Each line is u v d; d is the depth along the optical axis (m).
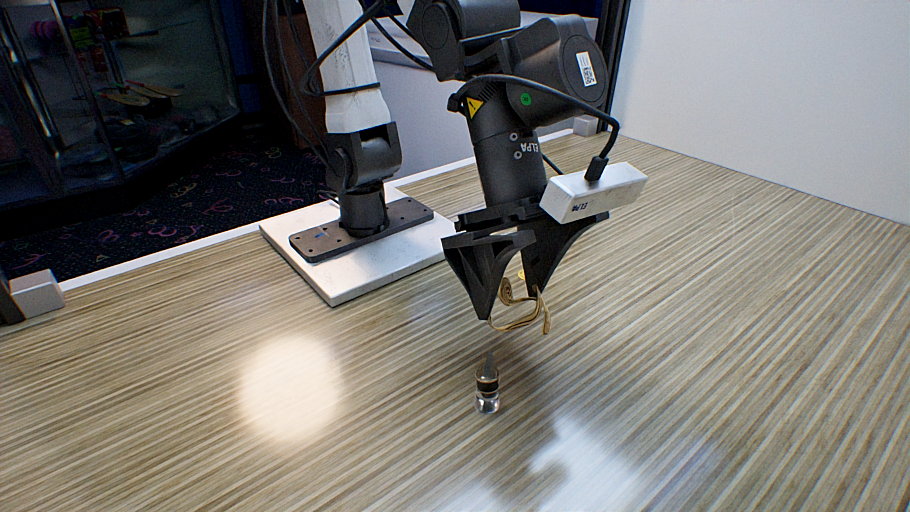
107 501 0.359
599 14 5.996
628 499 0.366
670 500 0.365
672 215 0.755
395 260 0.612
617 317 0.546
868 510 0.357
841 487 0.373
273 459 0.392
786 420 0.427
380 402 0.442
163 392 0.449
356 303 0.564
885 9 0.667
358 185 0.609
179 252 0.659
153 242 2.109
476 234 0.399
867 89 0.715
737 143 0.890
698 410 0.437
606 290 0.589
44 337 0.509
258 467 0.386
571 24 0.337
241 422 0.422
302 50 0.550
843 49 0.720
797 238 0.699
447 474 0.383
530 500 0.365
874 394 0.452
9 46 2.239
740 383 0.464
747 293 0.586
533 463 0.391
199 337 0.513
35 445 0.398
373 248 0.635
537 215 0.378
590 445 0.406
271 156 2.969
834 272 0.625
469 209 0.765
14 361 0.479
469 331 0.525
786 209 0.777
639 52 0.974
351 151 0.558
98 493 0.364
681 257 0.653
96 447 0.398
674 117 0.966
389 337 0.516
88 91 2.029
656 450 0.402
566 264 0.636
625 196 0.365
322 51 0.538
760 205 0.788
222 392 0.450
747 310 0.558
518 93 0.359
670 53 0.927
